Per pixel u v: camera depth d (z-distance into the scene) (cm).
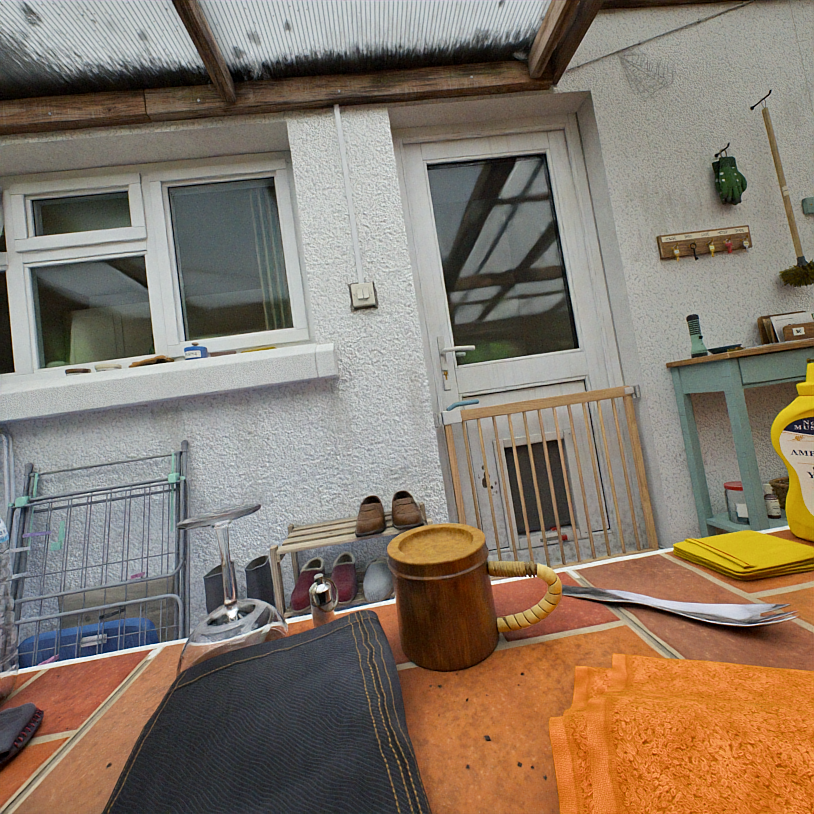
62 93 137.1
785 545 36.6
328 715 23.0
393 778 18.7
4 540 33.6
